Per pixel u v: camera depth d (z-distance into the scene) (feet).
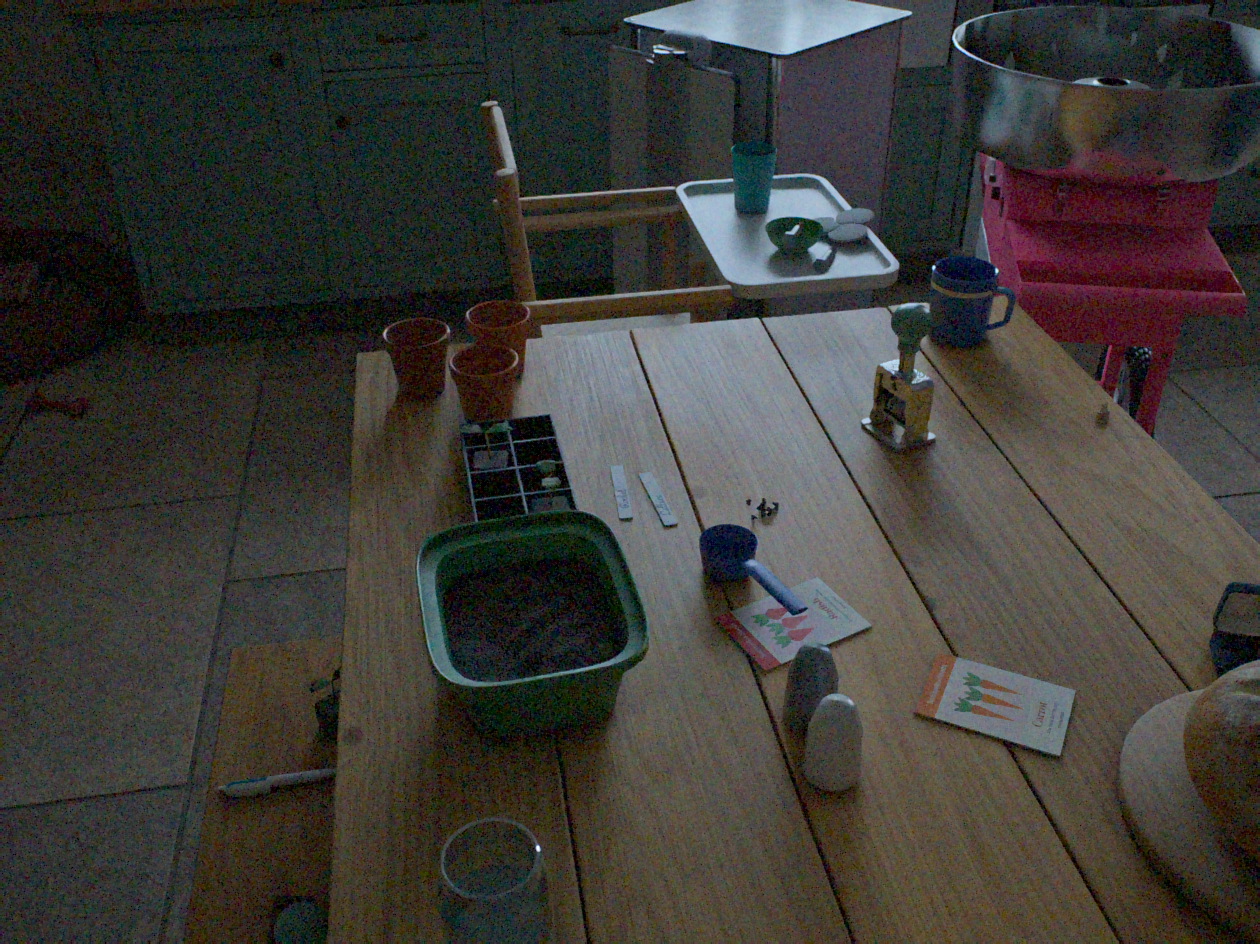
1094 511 4.076
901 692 3.367
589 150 10.039
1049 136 5.874
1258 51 6.427
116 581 7.797
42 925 5.640
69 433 9.346
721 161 7.801
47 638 7.340
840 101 8.198
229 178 9.672
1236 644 3.423
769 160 6.341
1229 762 2.772
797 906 2.789
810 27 8.033
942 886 2.828
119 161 9.436
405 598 3.742
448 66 9.457
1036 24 6.966
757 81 7.747
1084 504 4.111
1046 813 3.017
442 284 10.450
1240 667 2.982
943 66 10.128
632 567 3.858
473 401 4.484
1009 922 2.744
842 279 5.710
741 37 7.839
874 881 2.842
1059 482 4.225
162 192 9.645
